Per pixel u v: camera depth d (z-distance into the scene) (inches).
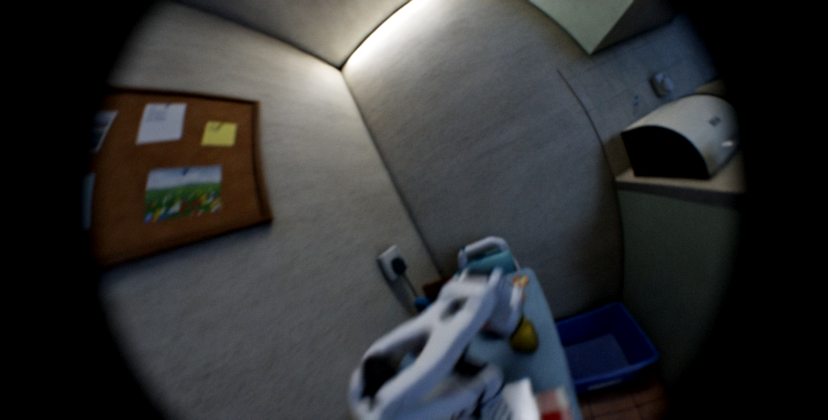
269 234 8.56
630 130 5.69
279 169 11.11
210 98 4.46
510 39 12.97
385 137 27.49
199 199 4.00
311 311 8.56
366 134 28.04
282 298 7.28
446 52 18.43
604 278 12.07
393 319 14.49
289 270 8.82
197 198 3.87
